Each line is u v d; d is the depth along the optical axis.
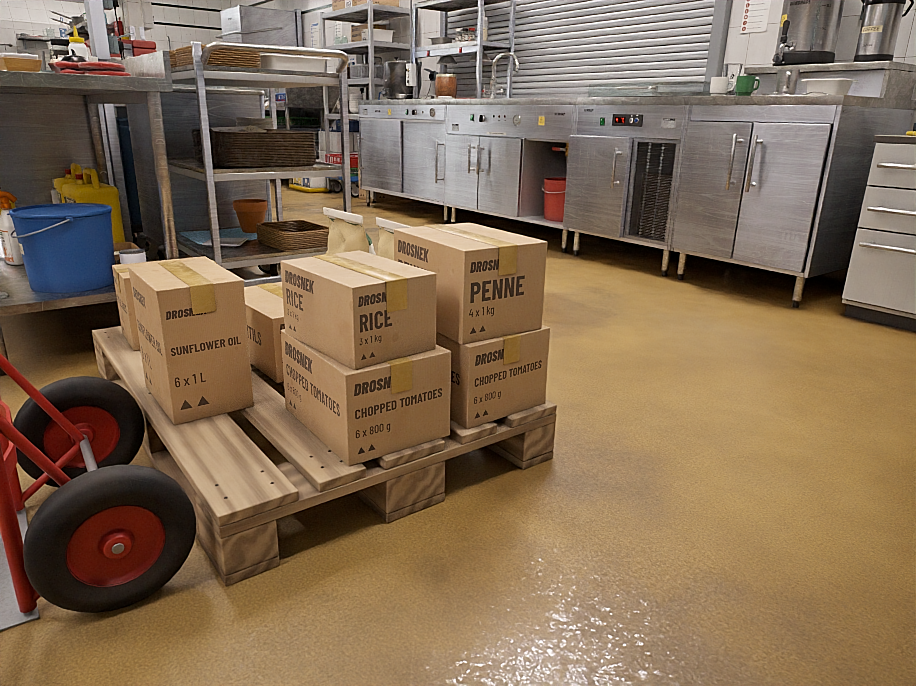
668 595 1.145
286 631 1.047
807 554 1.262
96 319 2.570
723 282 3.382
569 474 1.527
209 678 0.958
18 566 1.029
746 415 1.855
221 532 1.106
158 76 2.084
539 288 1.444
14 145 2.814
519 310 1.429
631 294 3.111
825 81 2.725
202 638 1.030
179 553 1.102
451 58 5.279
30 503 1.370
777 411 1.885
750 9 3.568
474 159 4.482
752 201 2.962
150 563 1.090
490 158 4.347
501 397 1.457
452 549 1.254
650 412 1.860
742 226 3.021
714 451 1.649
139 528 1.070
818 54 3.091
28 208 2.173
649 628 1.070
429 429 1.354
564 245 4.021
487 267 1.346
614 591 1.152
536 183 4.258
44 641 1.017
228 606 1.098
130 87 1.977
